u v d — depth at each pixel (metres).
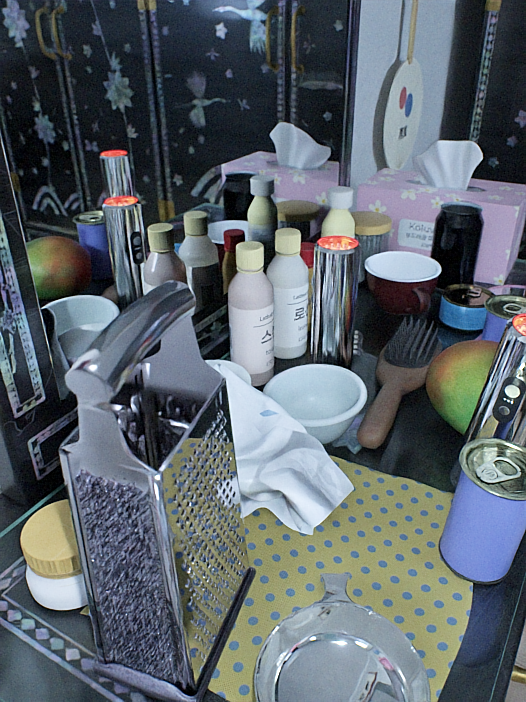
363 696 0.368
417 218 0.903
